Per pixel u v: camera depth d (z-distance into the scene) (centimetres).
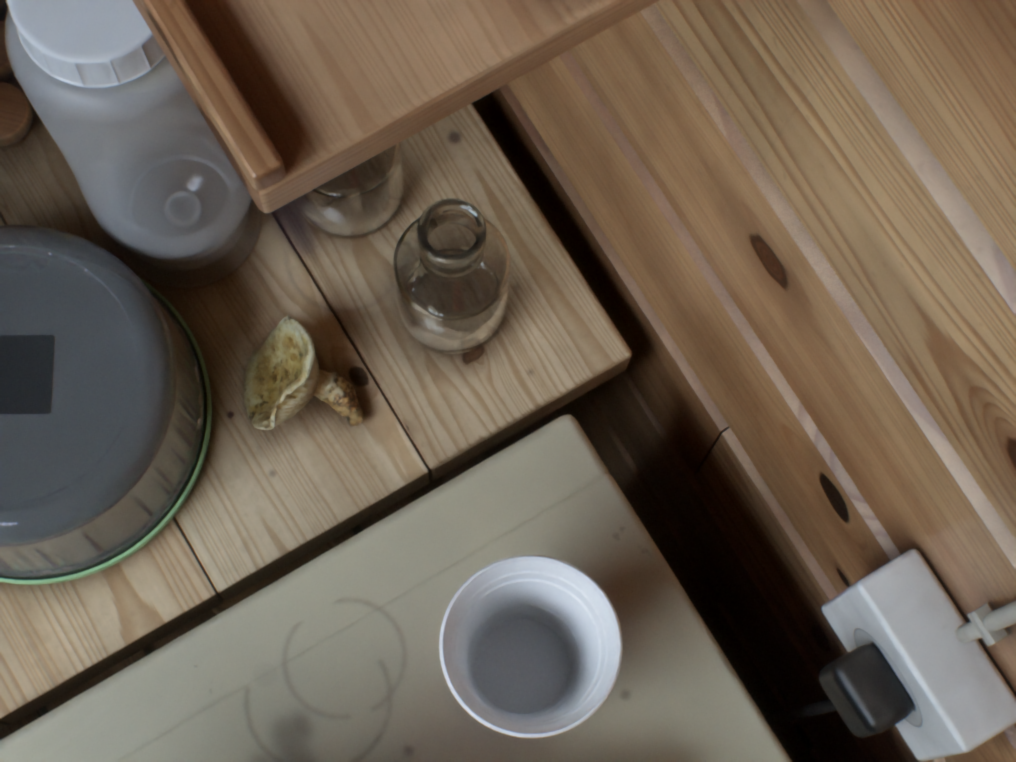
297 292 102.9
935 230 61.8
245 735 92.1
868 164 63.9
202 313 102.5
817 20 61.8
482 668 93.0
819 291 75.4
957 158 57.4
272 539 99.5
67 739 91.9
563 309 103.0
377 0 53.0
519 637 93.4
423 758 92.1
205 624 93.5
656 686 93.2
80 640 98.0
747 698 93.2
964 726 79.0
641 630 93.8
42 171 104.2
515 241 103.9
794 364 83.5
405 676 93.0
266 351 100.6
